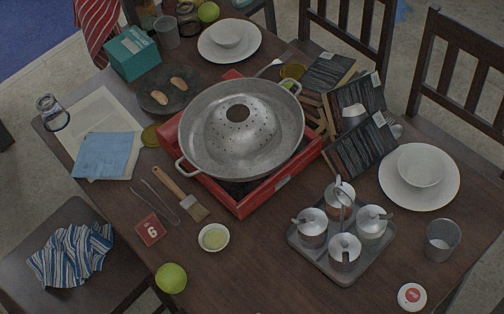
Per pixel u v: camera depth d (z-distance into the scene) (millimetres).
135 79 1679
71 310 1581
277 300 1211
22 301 1617
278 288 1228
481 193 1294
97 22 1733
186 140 1351
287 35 2799
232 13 1801
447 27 1511
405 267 1214
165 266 1225
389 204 1313
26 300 1618
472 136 2291
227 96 1428
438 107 2405
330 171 1391
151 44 1639
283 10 2919
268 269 1258
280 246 1288
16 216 2362
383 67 1829
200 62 1684
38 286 1641
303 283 1227
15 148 2601
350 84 1377
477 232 1237
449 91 2450
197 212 1358
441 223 1191
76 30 3065
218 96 1421
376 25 2762
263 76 1614
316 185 1373
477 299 1881
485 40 1431
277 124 1305
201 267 1283
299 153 1340
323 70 1476
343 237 1176
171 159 1480
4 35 3151
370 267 1227
